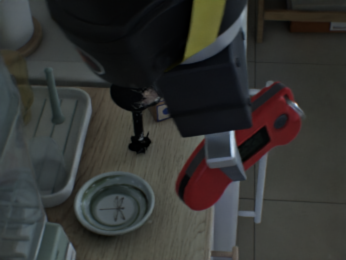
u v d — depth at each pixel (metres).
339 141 2.086
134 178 0.852
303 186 1.967
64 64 1.045
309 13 2.371
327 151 2.059
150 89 0.811
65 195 0.847
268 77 2.302
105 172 0.889
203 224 0.826
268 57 2.375
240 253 1.814
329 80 2.282
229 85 0.400
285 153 2.059
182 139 0.926
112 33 0.321
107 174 0.856
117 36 0.321
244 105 0.418
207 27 0.347
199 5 0.328
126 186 0.856
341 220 1.879
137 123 0.860
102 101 0.984
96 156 0.909
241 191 1.961
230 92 0.407
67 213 0.844
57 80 1.027
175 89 0.403
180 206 0.846
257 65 2.347
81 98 0.972
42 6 1.153
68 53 1.063
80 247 0.808
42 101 0.973
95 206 0.839
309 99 2.220
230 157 0.446
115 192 0.853
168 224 0.828
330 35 2.450
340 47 2.401
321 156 2.046
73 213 0.844
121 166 0.896
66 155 0.899
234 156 0.447
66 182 0.865
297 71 2.319
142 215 0.822
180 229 0.822
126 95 0.808
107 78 0.363
